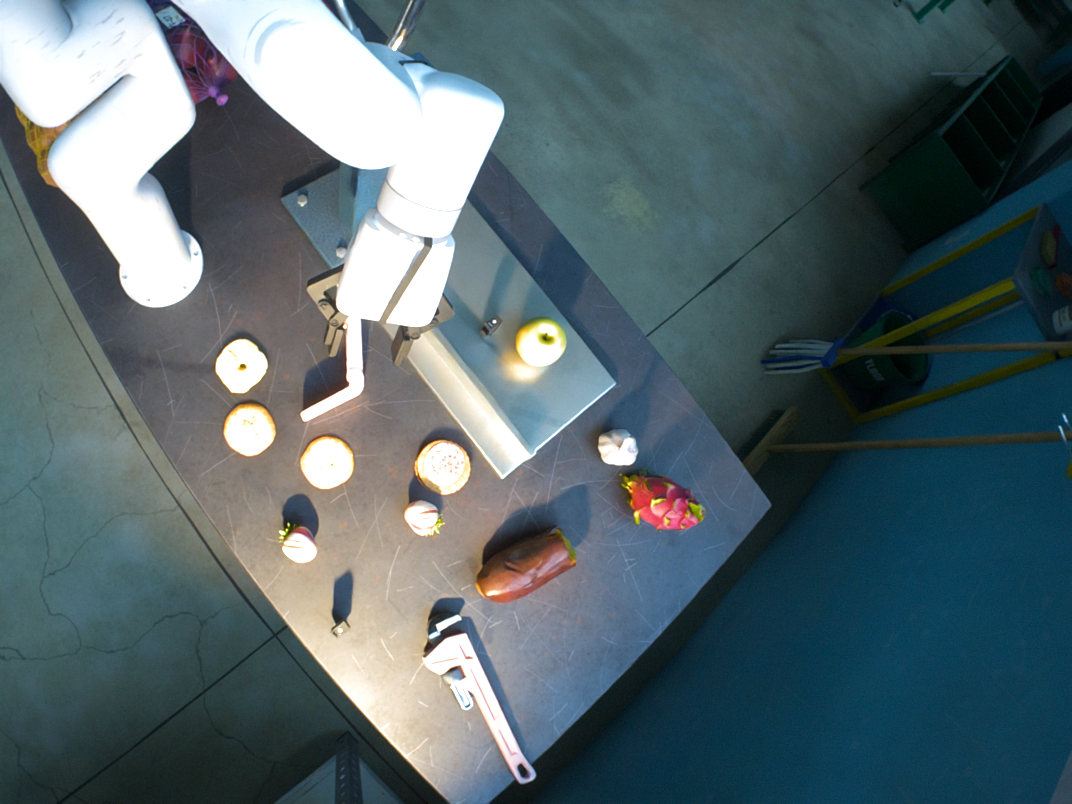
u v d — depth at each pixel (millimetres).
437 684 714
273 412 741
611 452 834
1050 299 1391
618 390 908
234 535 685
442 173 457
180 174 777
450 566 761
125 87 469
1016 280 1337
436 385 808
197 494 683
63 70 372
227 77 804
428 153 445
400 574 738
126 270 655
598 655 789
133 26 408
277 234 803
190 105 522
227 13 304
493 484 809
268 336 763
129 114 469
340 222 826
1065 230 1617
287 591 688
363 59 334
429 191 467
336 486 743
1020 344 1289
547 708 747
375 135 370
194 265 743
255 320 763
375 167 397
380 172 715
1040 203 1606
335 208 829
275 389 749
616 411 897
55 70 366
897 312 1997
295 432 743
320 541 718
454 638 717
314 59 320
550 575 753
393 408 793
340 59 326
